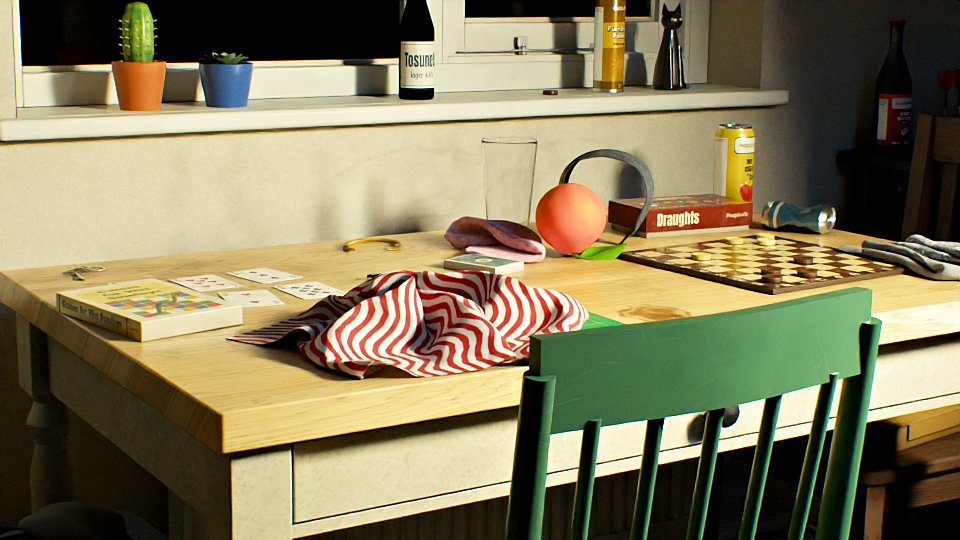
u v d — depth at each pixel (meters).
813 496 3.127
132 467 2.315
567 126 2.649
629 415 1.214
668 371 1.226
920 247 2.133
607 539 2.716
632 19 2.919
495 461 1.598
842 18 2.958
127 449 1.731
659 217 2.316
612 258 2.140
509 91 2.724
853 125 3.020
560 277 2.010
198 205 2.305
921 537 2.932
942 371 1.956
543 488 1.190
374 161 2.455
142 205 2.258
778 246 2.216
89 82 2.338
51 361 1.965
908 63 3.076
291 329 1.692
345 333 1.566
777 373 1.296
